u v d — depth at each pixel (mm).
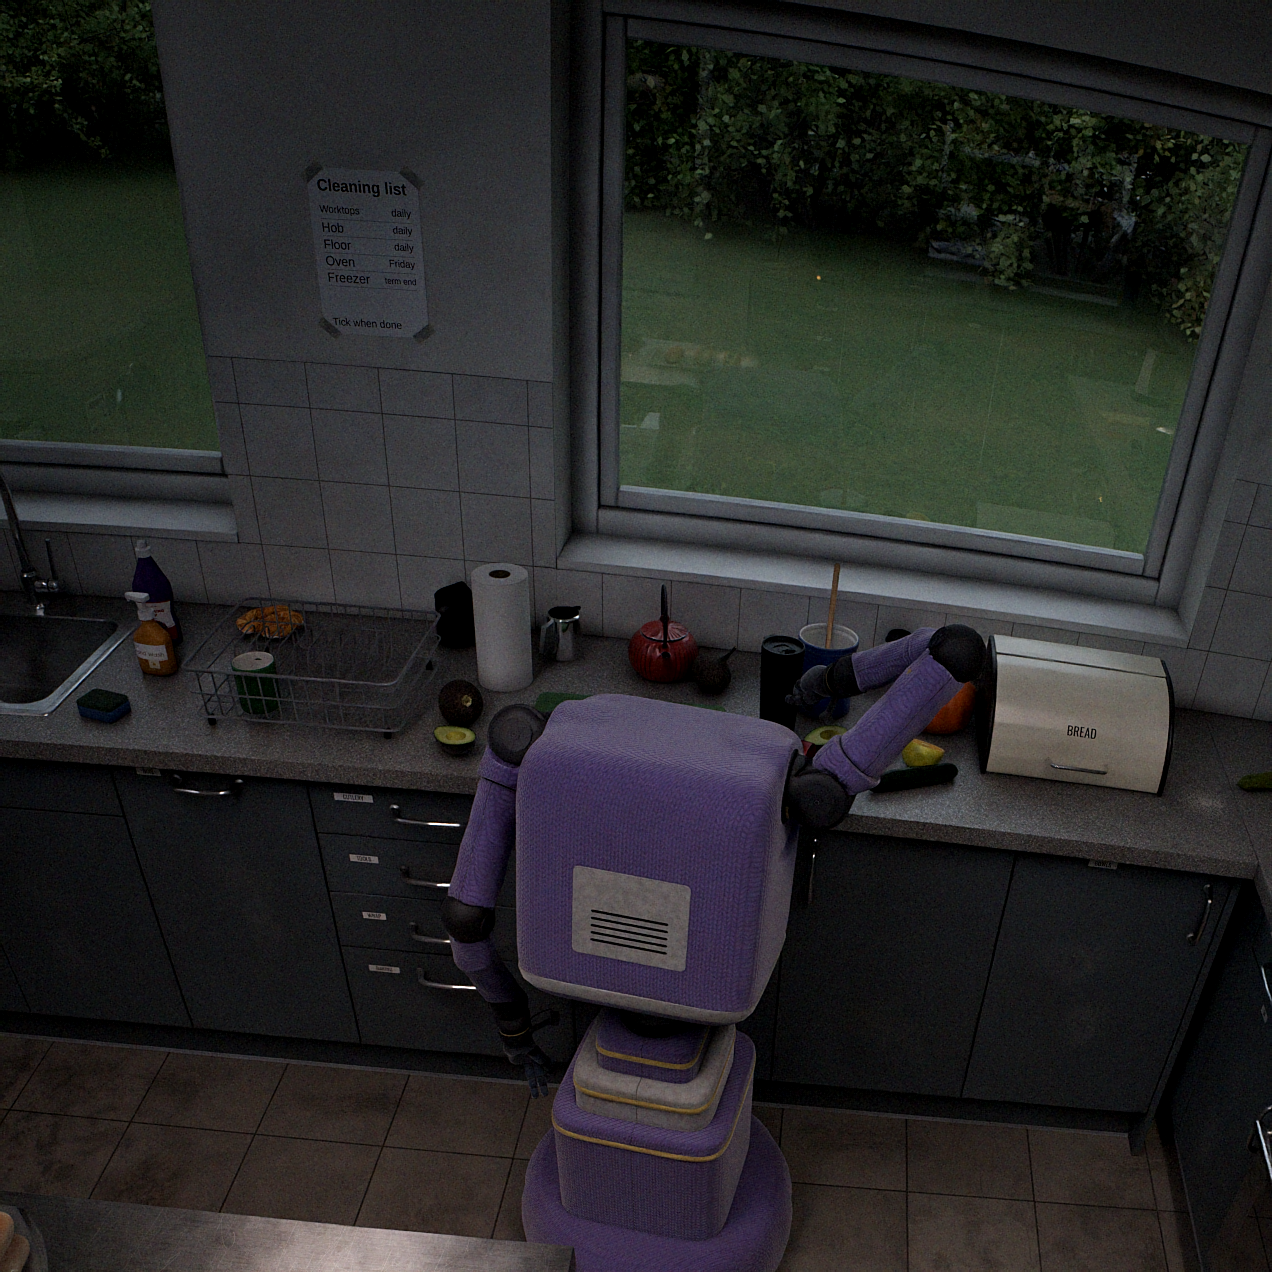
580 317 2354
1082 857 2411
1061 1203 2939
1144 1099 2945
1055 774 2513
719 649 2717
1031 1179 2978
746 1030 2749
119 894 2413
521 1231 2632
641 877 1920
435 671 2435
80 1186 2502
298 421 2309
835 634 2540
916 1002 2710
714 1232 2476
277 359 2229
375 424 2327
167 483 2518
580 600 2621
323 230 2074
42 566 2467
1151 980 2688
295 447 2345
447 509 2461
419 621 2625
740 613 2663
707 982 2017
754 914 1964
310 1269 1459
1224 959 2708
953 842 2377
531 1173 2541
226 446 2330
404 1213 2611
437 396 2299
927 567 2770
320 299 2160
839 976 2651
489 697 2435
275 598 2567
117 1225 1450
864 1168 2919
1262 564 2619
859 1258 2732
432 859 2398
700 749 1919
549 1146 2577
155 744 2160
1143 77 2091
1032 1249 2827
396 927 2511
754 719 2075
